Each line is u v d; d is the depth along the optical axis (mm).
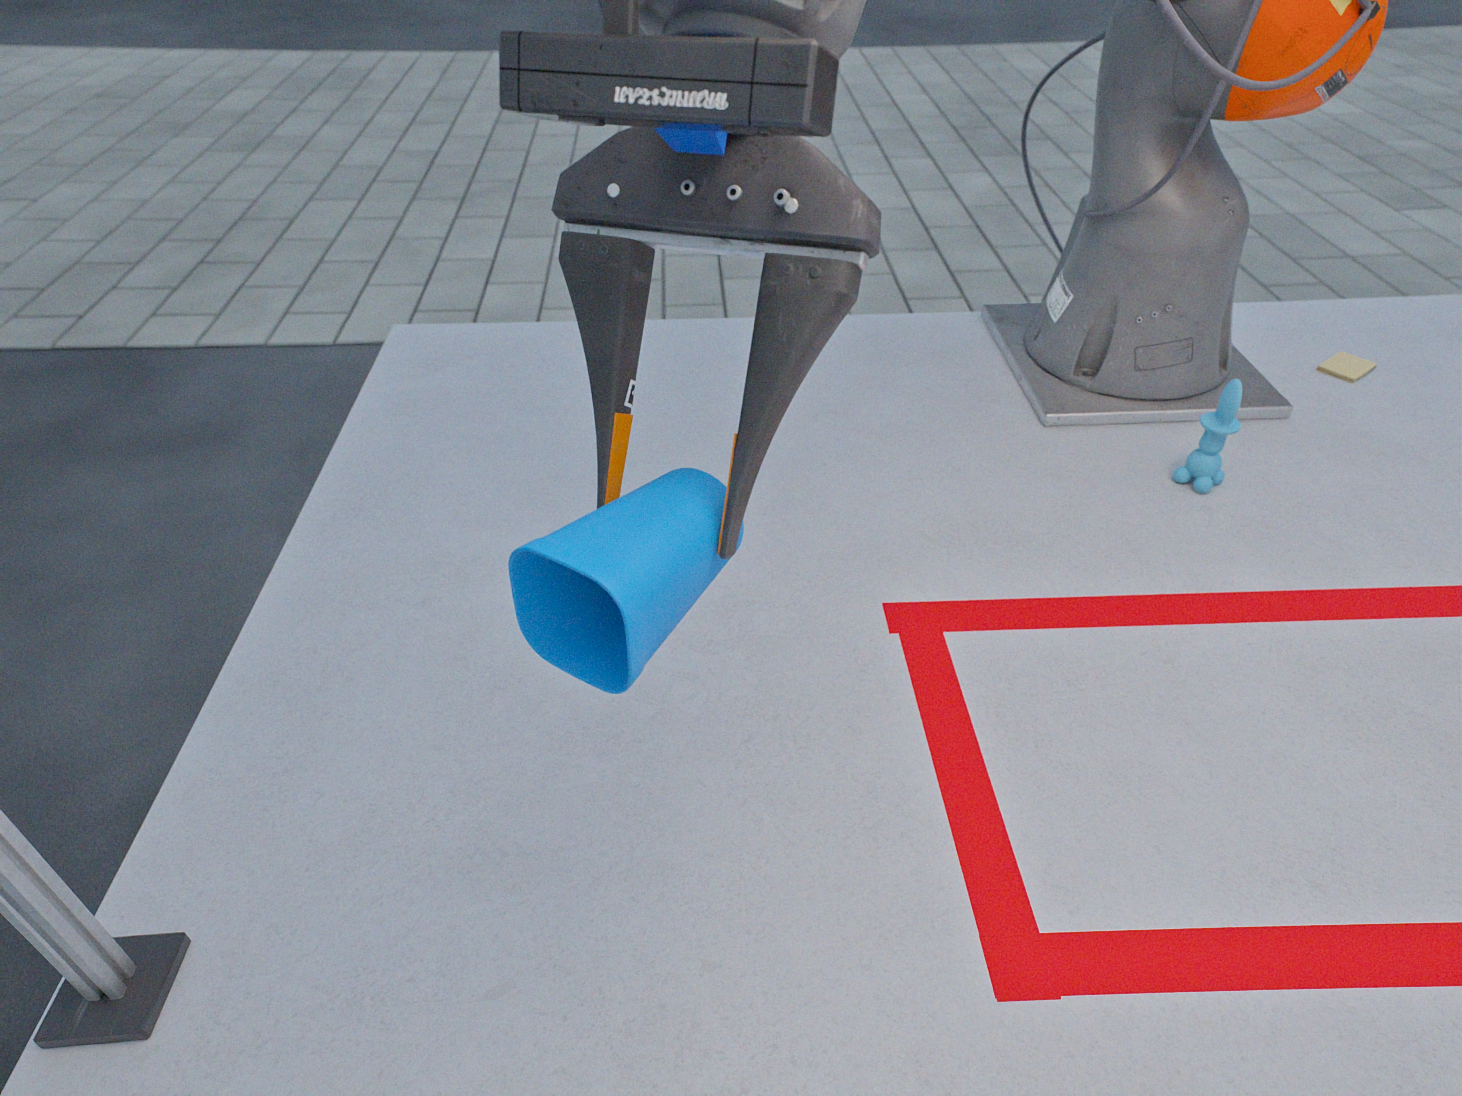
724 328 1255
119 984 565
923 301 3059
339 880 636
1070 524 932
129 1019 558
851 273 378
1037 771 705
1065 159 4119
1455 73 5058
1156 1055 554
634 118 338
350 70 5208
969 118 4588
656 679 774
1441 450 1031
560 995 577
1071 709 751
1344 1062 553
